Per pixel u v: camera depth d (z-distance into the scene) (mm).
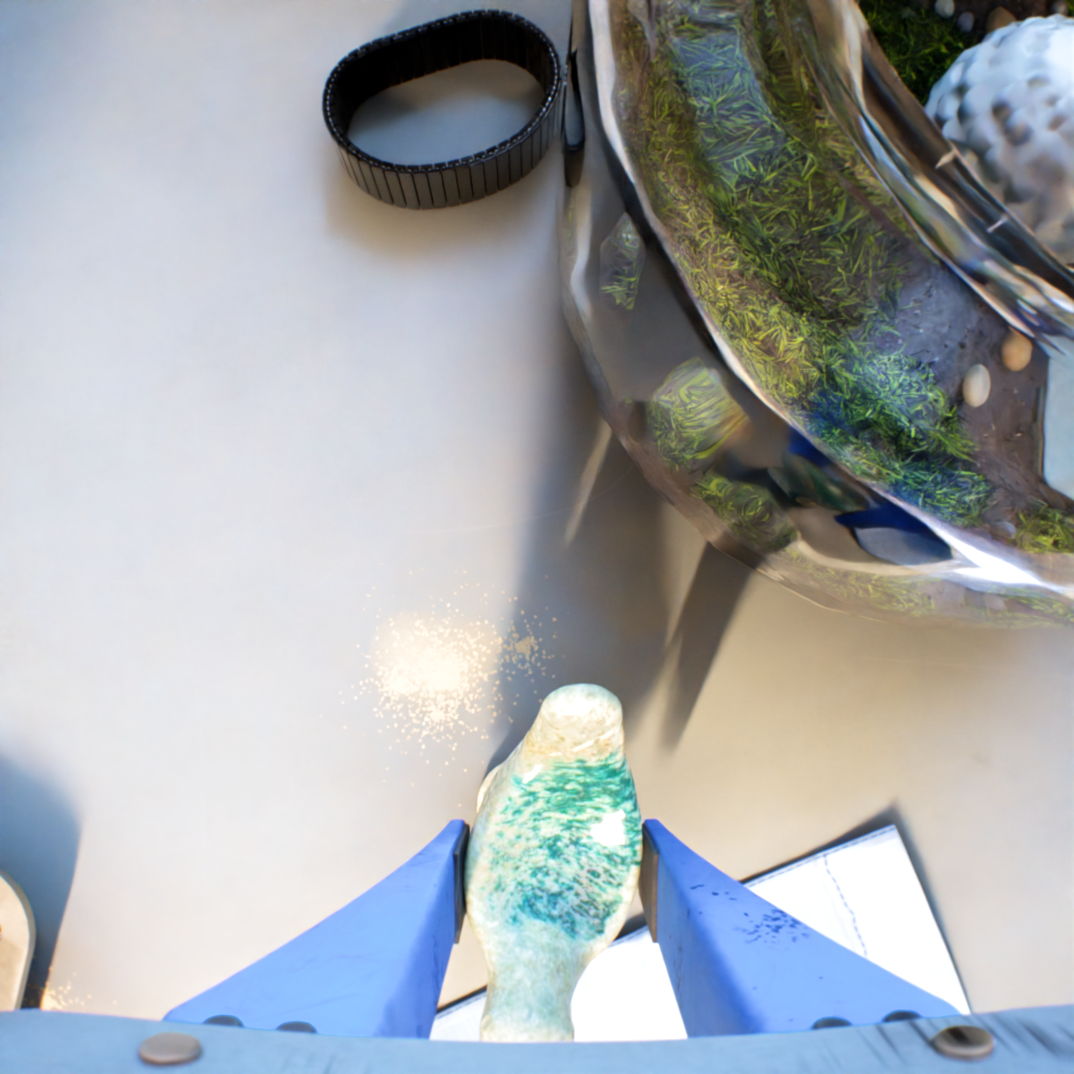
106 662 246
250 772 243
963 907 241
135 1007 236
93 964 237
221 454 253
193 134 263
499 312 257
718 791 244
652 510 252
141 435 253
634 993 235
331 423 254
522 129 240
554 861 192
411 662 247
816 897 239
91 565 249
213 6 268
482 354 256
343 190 261
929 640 249
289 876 241
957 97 160
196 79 265
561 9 268
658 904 178
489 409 255
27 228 260
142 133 263
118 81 265
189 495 251
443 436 254
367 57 244
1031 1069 66
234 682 246
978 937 240
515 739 245
